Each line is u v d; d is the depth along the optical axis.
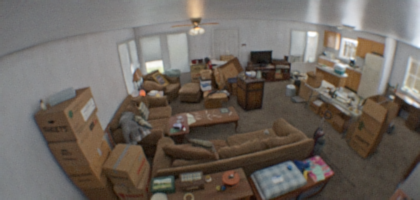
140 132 2.655
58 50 1.436
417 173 1.013
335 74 4.281
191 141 2.299
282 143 2.037
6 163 0.556
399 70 3.180
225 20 5.449
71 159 1.214
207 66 5.286
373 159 2.240
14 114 0.747
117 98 3.314
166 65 5.740
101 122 2.461
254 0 0.839
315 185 1.728
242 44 5.927
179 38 5.451
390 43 2.991
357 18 0.958
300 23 5.950
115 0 0.485
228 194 1.500
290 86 5.108
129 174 1.508
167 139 2.568
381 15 0.499
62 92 1.271
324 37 6.375
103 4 0.496
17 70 0.799
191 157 1.937
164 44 5.410
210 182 1.651
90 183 1.382
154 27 5.101
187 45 5.614
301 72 6.982
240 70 5.700
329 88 3.690
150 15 1.446
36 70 1.068
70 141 1.153
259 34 5.883
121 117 2.787
